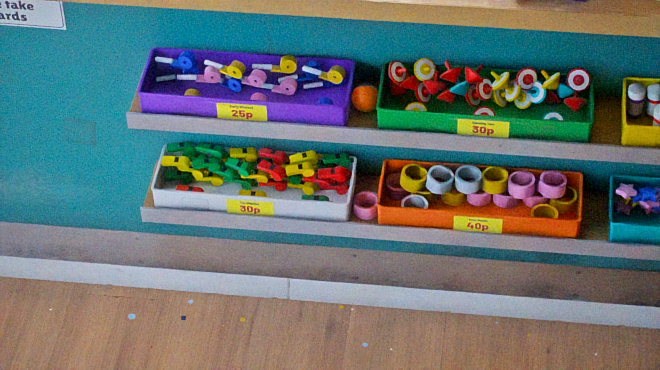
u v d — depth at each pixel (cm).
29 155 306.0
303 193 294.3
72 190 311.1
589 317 321.6
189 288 331.2
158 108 275.2
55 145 303.2
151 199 294.8
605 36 268.5
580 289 311.5
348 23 273.7
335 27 274.7
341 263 315.2
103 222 316.3
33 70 290.6
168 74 284.0
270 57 279.7
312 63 277.9
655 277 306.5
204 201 289.6
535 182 291.4
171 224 314.2
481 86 272.6
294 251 314.6
